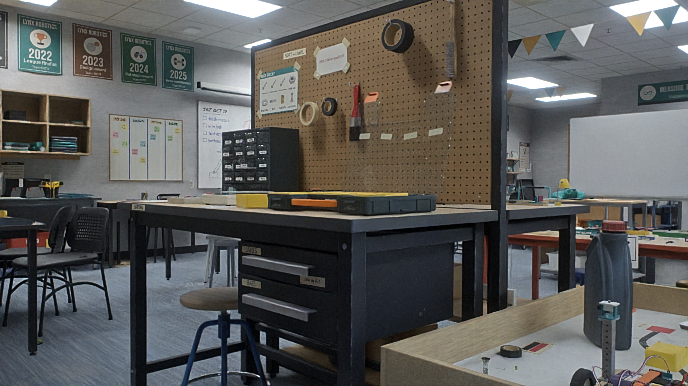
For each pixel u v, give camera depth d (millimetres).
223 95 7854
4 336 3456
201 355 2478
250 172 2468
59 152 6060
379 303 1479
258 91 2678
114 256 6823
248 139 2426
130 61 6911
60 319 3888
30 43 6126
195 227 1902
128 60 6893
